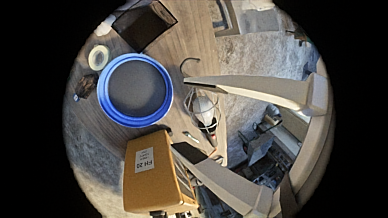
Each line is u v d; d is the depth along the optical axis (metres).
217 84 0.059
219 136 0.445
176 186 0.161
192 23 0.171
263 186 0.058
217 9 0.691
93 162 0.186
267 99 0.053
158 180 0.168
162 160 0.203
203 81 0.067
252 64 1.240
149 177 0.174
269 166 2.971
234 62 1.143
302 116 1.434
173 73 0.229
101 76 0.143
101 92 0.167
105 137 0.248
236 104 1.587
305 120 1.347
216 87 0.062
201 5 0.146
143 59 0.176
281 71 1.521
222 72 1.176
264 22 0.352
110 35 0.120
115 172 0.262
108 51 0.132
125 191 0.147
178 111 0.297
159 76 0.219
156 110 0.265
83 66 0.121
